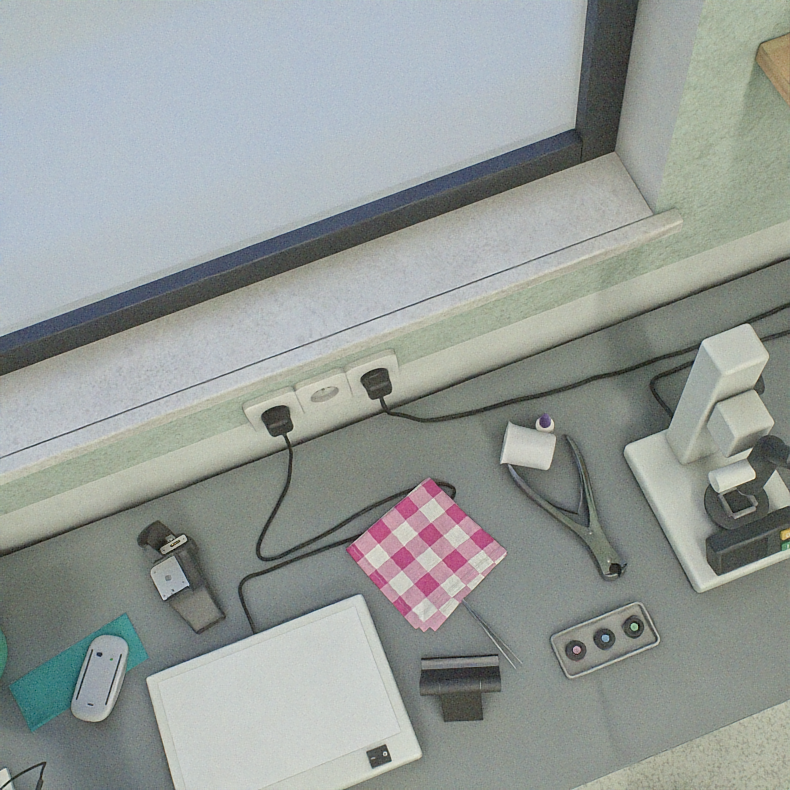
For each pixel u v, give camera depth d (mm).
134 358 1291
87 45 941
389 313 1288
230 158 1139
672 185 1264
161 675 1338
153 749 1333
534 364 1515
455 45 1112
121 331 1308
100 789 1318
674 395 1474
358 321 1283
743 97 1153
